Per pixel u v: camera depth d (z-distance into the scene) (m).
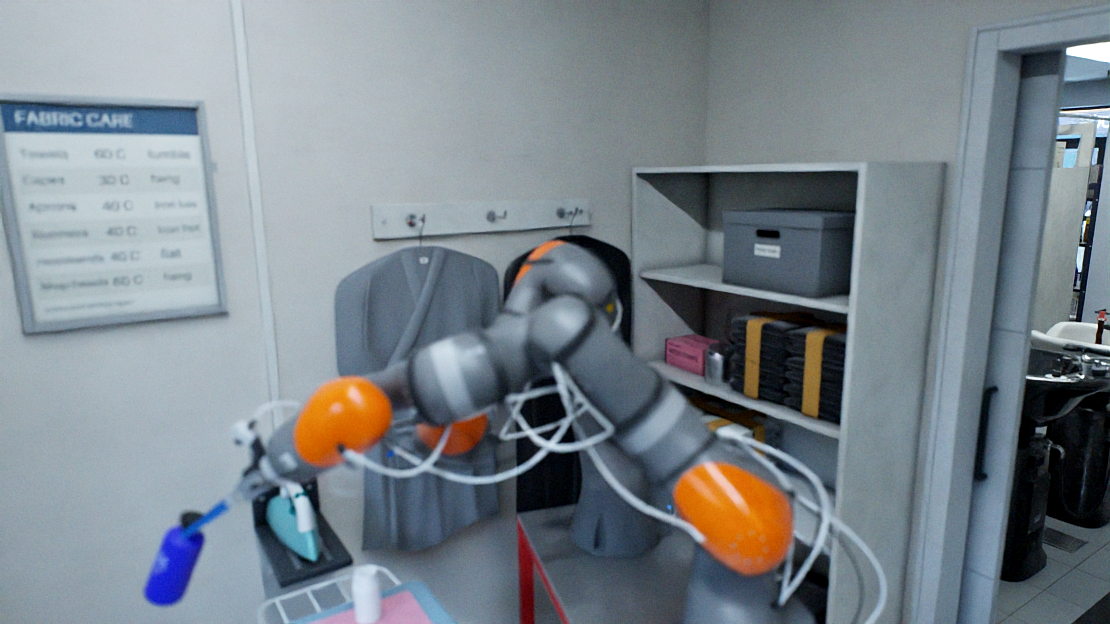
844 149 2.056
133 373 1.630
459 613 2.253
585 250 1.467
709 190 2.499
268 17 1.666
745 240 2.014
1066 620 2.769
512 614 2.375
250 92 1.670
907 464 1.942
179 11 1.564
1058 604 2.871
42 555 1.589
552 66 2.115
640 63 2.297
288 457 1.089
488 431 1.441
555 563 1.681
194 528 1.106
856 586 1.897
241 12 1.618
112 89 1.519
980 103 1.715
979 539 2.006
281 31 1.686
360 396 1.083
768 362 2.001
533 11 2.050
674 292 2.491
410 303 1.889
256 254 1.723
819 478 2.249
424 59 1.893
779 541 1.073
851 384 1.726
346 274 1.870
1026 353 1.860
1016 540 3.023
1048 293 4.614
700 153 2.510
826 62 2.070
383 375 1.204
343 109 1.796
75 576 1.632
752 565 1.078
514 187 2.111
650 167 2.241
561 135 2.173
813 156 2.147
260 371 1.788
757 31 2.266
